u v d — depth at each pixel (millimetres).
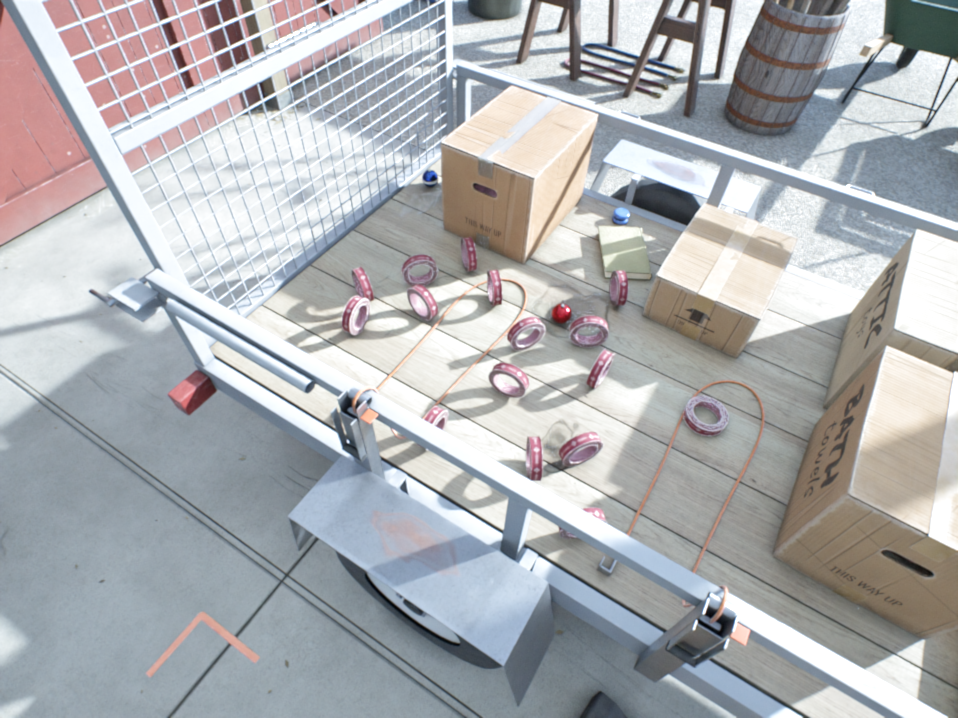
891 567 1042
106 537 1656
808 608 1166
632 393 1484
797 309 1695
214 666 1462
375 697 1432
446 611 1045
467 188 1682
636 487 1320
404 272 1638
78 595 1556
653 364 1547
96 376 2004
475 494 1295
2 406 1916
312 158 2867
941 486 999
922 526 953
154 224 1238
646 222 1924
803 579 1202
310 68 3336
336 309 1631
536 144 1631
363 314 1583
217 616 1535
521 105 1763
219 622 1526
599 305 1677
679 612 1153
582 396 1473
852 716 1050
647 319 1649
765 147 3077
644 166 1956
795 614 1158
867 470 1015
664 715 1429
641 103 3325
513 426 1410
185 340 1425
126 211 1186
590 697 1448
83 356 2056
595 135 3093
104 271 2325
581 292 1708
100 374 2010
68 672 1442
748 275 1541
